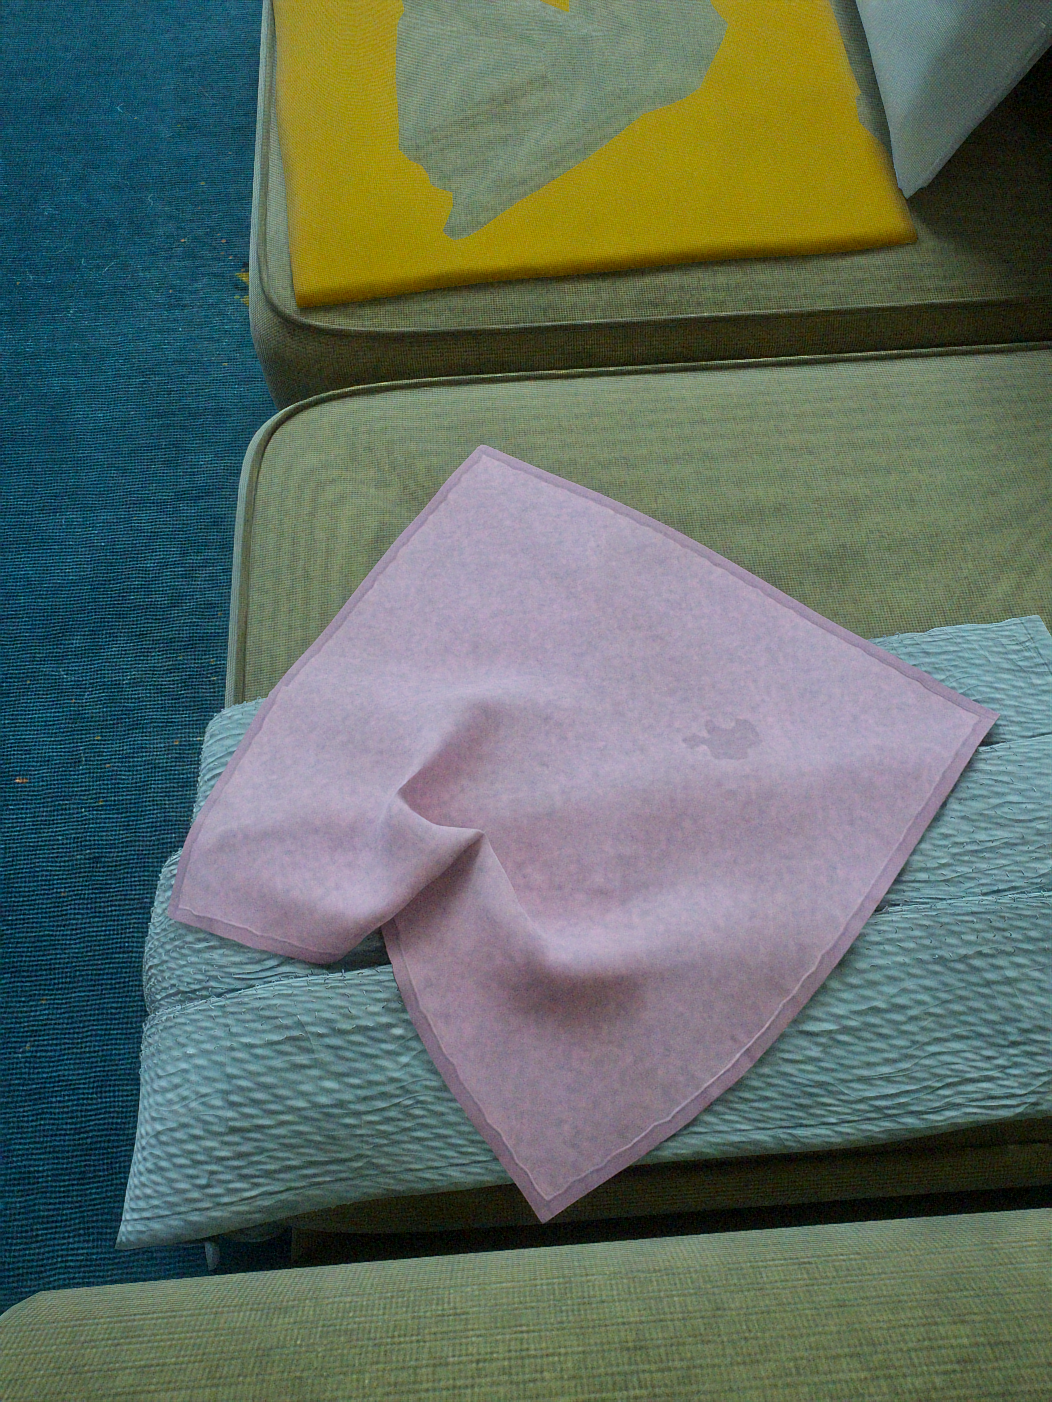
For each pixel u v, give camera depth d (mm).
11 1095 880
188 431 1172
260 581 613
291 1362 293
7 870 960
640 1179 478
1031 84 774
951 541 607
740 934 493
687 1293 309
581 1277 317
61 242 1293
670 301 704
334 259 707
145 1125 482
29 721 1023
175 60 1437
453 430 653
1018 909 498
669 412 659
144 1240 460
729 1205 500
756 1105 477
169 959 511
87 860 964
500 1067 476
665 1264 322
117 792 992
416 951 485
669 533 609
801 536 609
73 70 1427
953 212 726
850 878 507
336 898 485
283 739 540
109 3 1485
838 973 490
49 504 1130
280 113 773
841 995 488
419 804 508
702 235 717
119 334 1231
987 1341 290
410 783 501
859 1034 484
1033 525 610
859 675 562
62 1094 880
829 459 637
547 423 655
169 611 1075
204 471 1149
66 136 1373
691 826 519
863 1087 479
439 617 585
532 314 701
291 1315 310
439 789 514
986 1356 286
